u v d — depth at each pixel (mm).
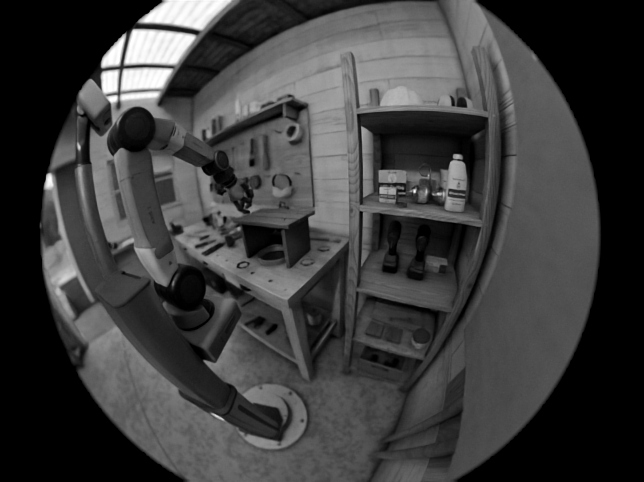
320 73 777
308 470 362
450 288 600
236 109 1057
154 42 332
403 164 778
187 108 1509
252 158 1178
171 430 376
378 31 503
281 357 1168
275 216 814
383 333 827
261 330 1164
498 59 137
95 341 642
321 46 685
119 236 1120
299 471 353
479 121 310
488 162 315
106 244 213
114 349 732
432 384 486
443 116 364
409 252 918
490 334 132
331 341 1312
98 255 187
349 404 787
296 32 688
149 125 201
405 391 781
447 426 187
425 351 664
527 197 101
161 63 606
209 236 1265
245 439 514
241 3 302
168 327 226
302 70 813
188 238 1255
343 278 1166
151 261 256
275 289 648
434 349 584
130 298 158
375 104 688
